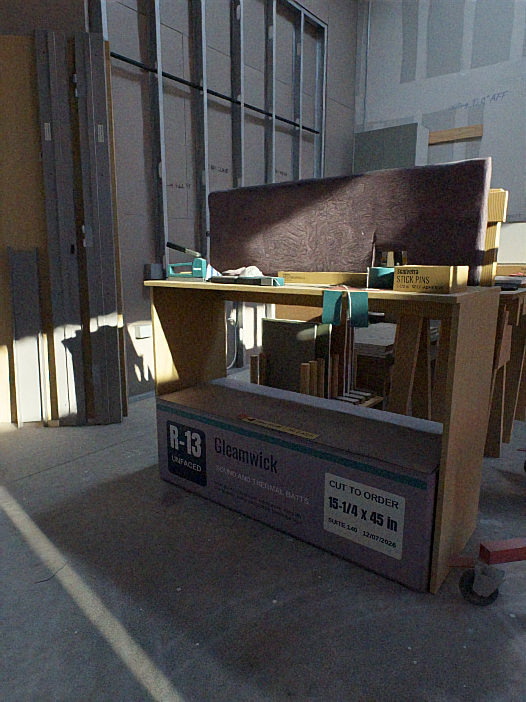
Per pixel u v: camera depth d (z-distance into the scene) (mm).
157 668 1113
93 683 1074
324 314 1399
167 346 2021
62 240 2581
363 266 1656
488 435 2253
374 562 1434
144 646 1176
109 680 1082
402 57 4517
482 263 1474
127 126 2955
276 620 1259
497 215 1446
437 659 1136
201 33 3256
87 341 2769
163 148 3080
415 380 2376
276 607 1306
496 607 1304
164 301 1977
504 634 1211
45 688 1062
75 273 2624
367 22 4669
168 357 2033
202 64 3254
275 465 1623
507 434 2446
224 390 2058
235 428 1715
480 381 1460
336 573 1445
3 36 2494
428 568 1353
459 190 1420
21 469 2158
